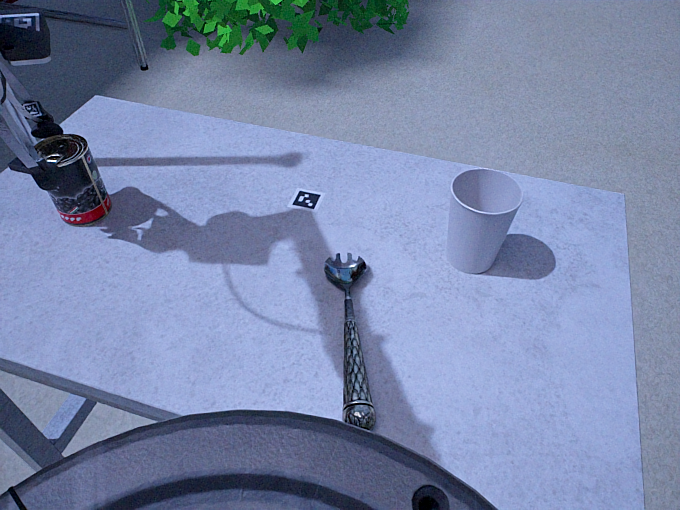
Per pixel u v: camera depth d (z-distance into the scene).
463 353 0.628
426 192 0.828
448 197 0.820
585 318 0.663
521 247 0.747
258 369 0.613
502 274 0.712
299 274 0.712
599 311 0.670
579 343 0.638
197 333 0.647
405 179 0.849
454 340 0.640
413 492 0.090
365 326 0.654
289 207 0.803
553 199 0.817
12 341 0.638
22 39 0.548
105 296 0.685
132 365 0.616
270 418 0.100
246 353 0.627
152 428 0.098
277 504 0.091
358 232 0.767
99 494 0.090
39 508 0.088
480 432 0.561
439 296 0.686
